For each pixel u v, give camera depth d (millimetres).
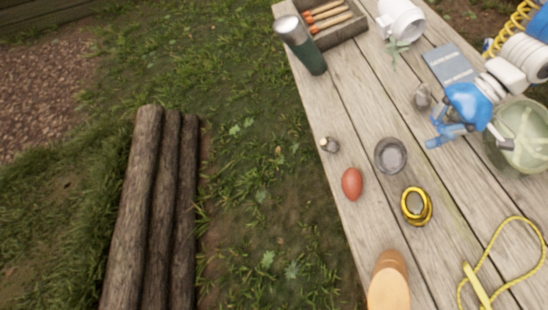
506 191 494
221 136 1313
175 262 889
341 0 951
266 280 922
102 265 712
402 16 657
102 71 1699
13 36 1985
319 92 677
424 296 398
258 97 1483
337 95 667
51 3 1955
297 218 1051
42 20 2006
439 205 482
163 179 999
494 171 518
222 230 1037
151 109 1114
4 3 1812
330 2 946
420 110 623
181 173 1101
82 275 689
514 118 583
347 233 459
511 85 305
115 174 892
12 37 1987
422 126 594
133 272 745
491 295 394
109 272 723
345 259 951
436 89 663
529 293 394
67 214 816
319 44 732
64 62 1781
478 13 1897
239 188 1144
